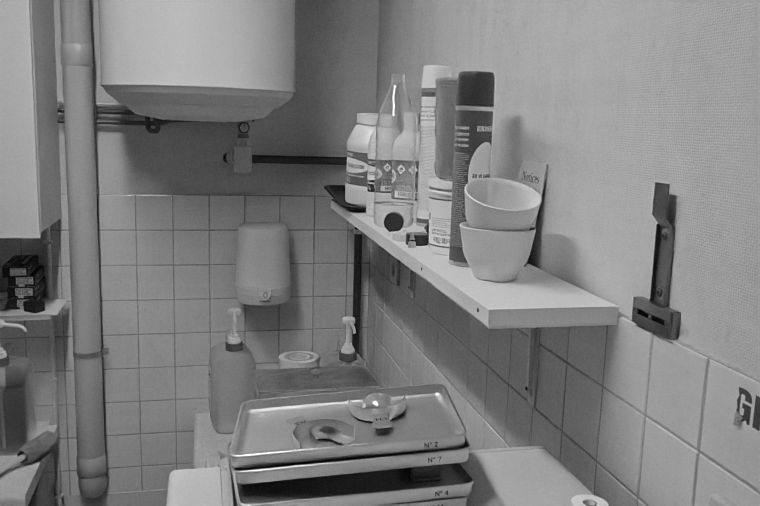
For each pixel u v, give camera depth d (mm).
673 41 917
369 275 2565
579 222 1149
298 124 2437
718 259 840
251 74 1901
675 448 907
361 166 1936
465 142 1227
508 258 1127
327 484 962
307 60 2410
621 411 1024
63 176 2314
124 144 2336
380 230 1626
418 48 1990
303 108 2432
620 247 1037
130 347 2435
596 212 1099
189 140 2374
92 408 2355
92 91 2229
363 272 2558
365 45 2440
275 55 1952
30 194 1987
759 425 768
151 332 2442
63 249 2342
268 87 1944
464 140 1227
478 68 1561
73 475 2466
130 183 2359
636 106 996
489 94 1217
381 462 930
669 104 926
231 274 2465
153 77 1847
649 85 967
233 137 2401
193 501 953
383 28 2369
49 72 2156
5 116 1943
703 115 863
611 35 1055
